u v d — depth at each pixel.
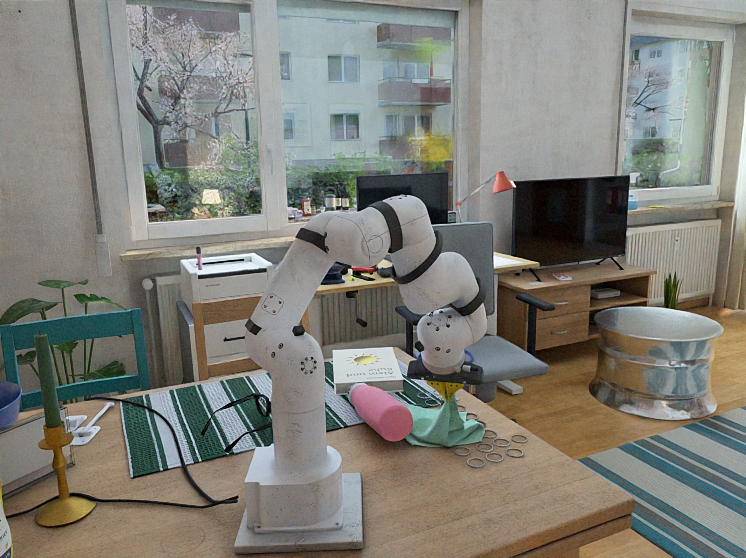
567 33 3.625
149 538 0.876
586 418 2.882
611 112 3.885
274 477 0.865
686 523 2.058
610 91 3.850
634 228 4.187
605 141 3.909
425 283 0.944
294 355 0.831
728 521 2.064
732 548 1.927
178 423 1.242
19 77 2.497
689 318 3.109
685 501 2.184
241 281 2.600
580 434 2.724
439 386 1.119
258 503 0.862
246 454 1.113
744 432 2.690
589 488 0.977
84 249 2.721
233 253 3.142
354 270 2.782
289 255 0.958
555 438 2.693
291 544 0.835
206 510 0.942
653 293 4.402
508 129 3.573
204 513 0.934
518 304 3.410
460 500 0.952
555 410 2.977
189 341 2.537
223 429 1.210
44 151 2.584
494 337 2.688
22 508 0.959
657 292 4.414
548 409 2.990
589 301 3.544
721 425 2.761
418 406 1.296
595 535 0.924
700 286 4.603
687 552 1.913
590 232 3.716
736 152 4.502
